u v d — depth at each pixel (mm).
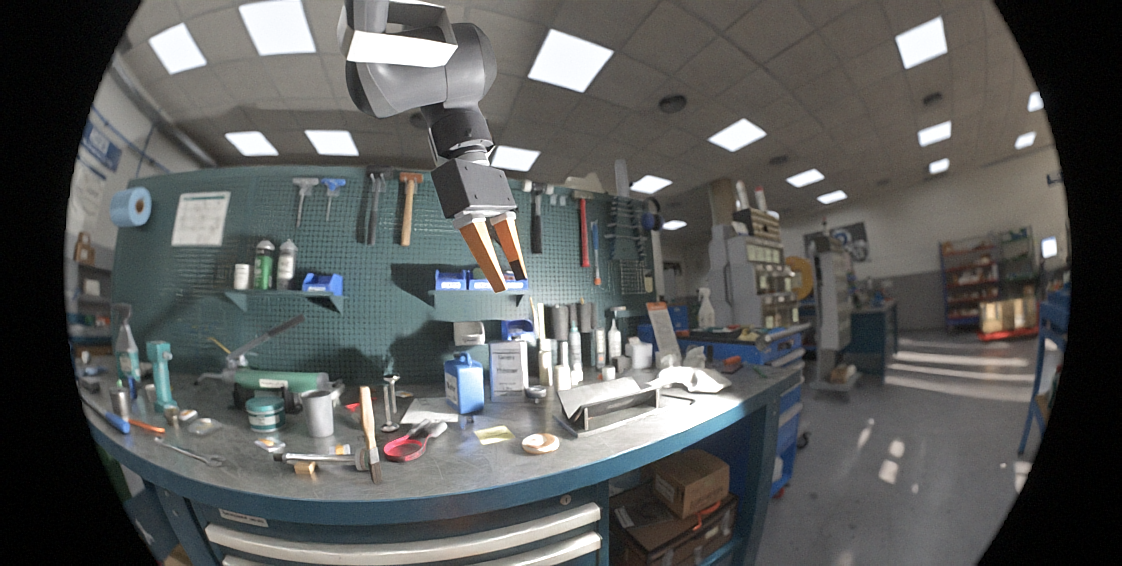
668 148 3485
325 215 893
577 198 1312
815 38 1438
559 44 1859
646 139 3286
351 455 366
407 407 704
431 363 987
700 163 3868
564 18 1620
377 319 924
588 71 2166
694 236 8697
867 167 3322
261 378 501
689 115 2757
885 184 3801
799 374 820
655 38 1780
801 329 1107
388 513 301
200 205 612
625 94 2473
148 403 222
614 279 1381
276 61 1348
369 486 327
